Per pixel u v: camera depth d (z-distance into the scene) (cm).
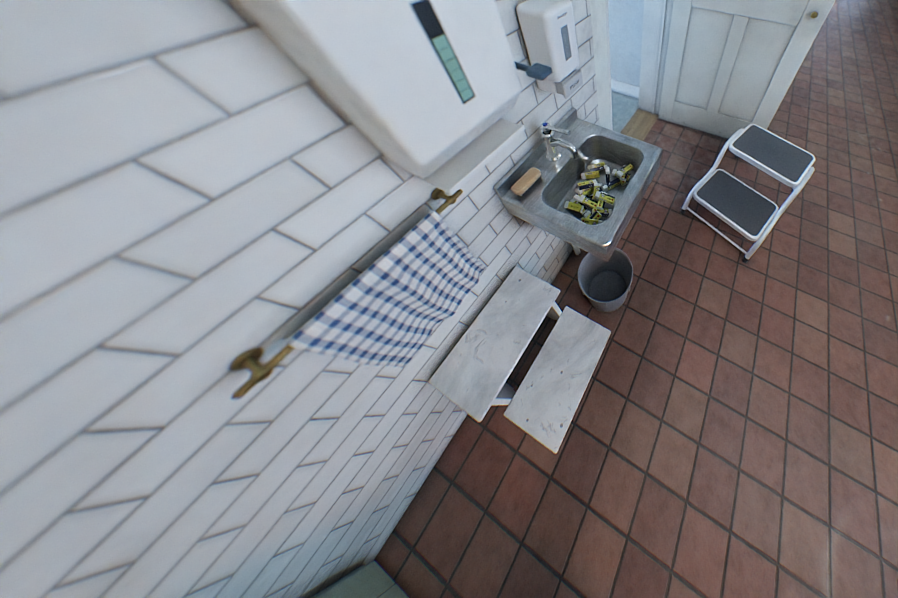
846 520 95.3
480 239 81.2
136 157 28.5
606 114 133.6
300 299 45.6
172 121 29.6
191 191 32.2
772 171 147.6
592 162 107.0
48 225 25.7
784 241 163.2
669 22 179.0
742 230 145.3
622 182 99.7
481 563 87.2
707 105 206.3
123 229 29.2
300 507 58.2
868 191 189.8
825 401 115.9
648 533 92.1
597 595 84.1
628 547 90.1
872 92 270.4
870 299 143.3
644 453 104.2
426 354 77.0
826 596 85.3
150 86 27.8
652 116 234.9
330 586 72.2
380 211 52.5
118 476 34.5
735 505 96.6
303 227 42.8
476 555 88.1
